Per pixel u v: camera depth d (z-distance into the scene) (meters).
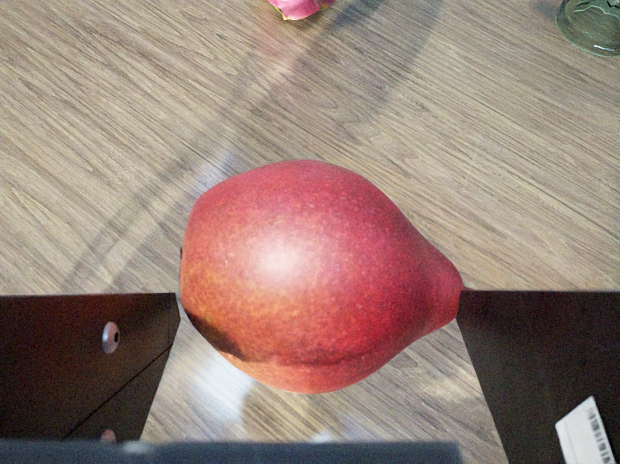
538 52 0.422
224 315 0.119
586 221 0.346
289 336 0.115
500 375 0.113
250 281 0.115
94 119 0.361
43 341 0.075
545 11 0.448
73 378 0.085
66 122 0.358
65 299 0.082
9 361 0.067
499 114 0.387
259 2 0.430
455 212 0.343
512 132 0.379
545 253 0.332
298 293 0.113
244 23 0.417
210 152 0.353
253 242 0.116
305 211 0.118
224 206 0.124
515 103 0.393
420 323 0.136
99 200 0.330
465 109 0.387
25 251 0.310
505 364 0.110
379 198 0.131
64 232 0.318
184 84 0.381
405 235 0.130
